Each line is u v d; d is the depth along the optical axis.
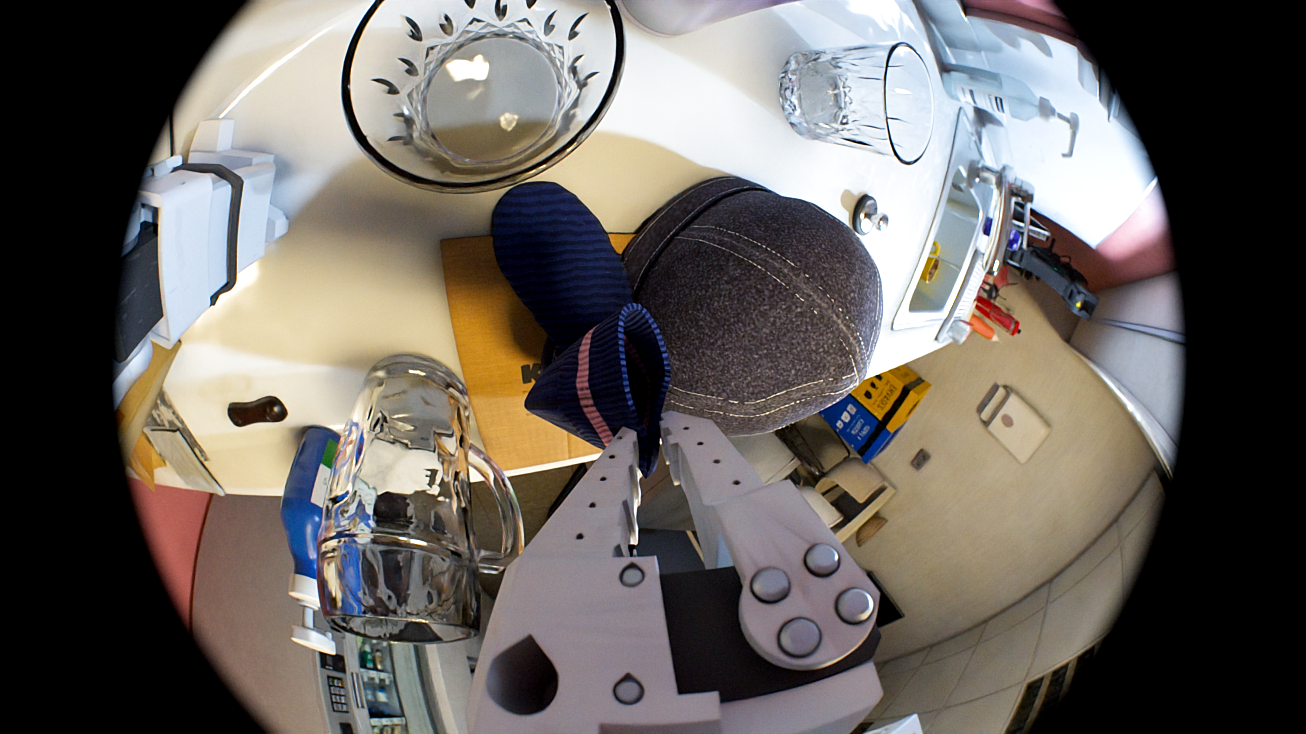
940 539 1.347
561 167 0.150
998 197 0.305
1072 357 0.598
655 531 1.508
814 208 0.156
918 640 1.238
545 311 0.186
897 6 0.114
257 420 0.112
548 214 0.156
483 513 1.665
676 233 0.177
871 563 1.871
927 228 0.345
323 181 0.089
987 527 1.028
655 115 0.150
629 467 0.085
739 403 0.150
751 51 0.138
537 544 0.059
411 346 0.167
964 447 1.284
